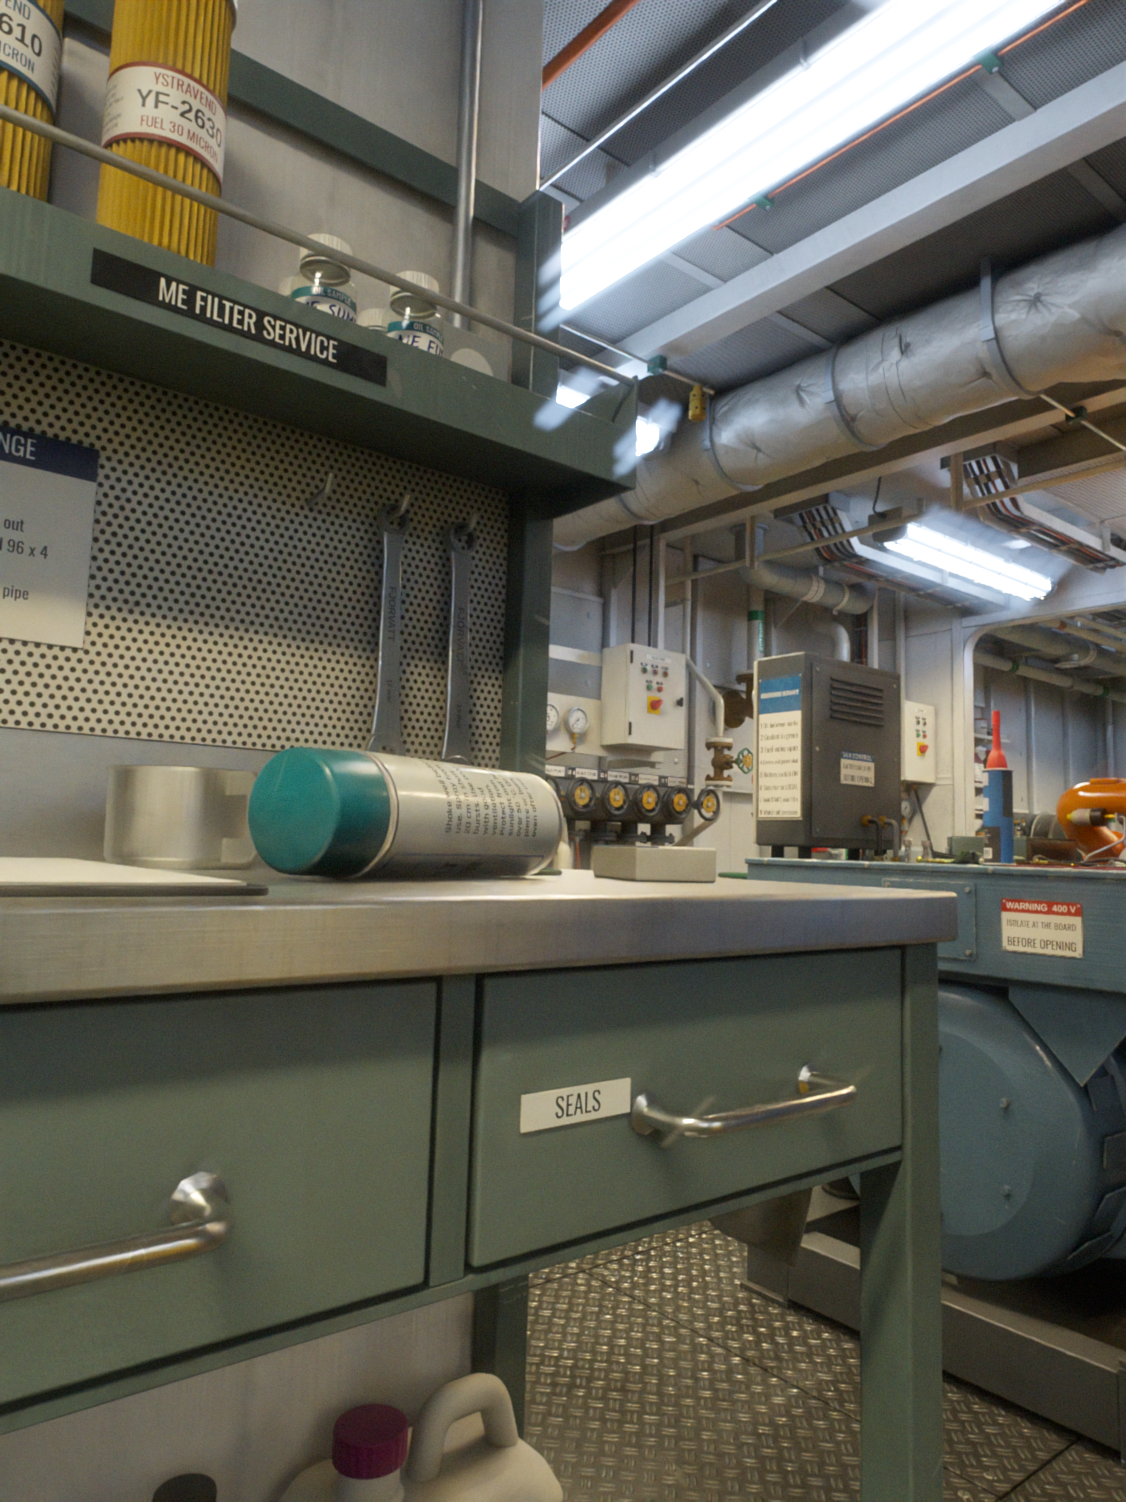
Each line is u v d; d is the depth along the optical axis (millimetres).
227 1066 336
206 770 587
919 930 579
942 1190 1717
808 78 1572
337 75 893
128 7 677
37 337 690
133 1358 311
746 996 502
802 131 1639
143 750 737
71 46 750
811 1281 1869
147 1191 317
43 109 631
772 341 2740
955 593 4599
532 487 947
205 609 770
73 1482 688
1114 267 2109
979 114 1882
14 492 690
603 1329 1804
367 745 822
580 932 418
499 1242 399
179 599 758
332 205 881
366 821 470
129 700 730
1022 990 1644
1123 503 3579
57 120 741
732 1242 2225
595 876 702
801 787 2009
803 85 1586
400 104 934
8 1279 260
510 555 954
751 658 4718
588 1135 432
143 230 657
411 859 508
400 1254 372
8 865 437
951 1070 1724
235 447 794
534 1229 411
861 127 1810
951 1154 1711
